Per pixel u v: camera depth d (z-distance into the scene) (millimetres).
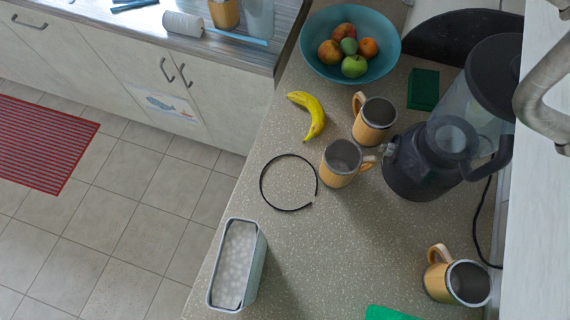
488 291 547
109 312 1451
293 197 719
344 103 810
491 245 675
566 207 137
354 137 758
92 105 1710
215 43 885
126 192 1664
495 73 397
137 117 1636
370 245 678
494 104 382
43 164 1720
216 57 881
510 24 692
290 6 935
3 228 1597
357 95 712
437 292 592
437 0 768
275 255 672
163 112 1439
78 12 927
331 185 705
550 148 159
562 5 174
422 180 611
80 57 1211
